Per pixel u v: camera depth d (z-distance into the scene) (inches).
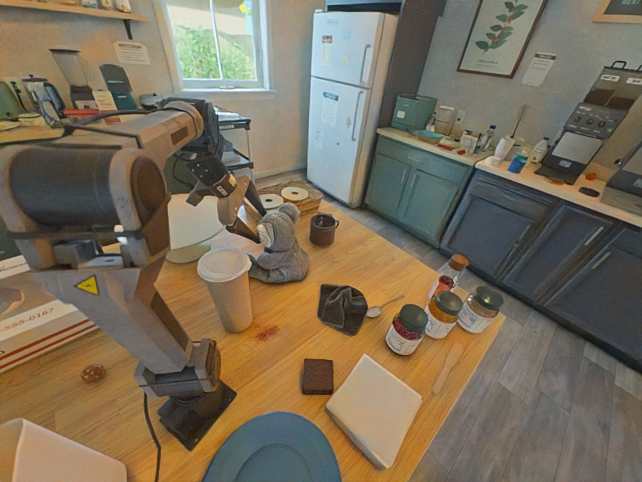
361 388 17.47
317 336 21.68
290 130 126.15
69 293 6.85
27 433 8.41
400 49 77.03
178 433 14.16
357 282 27.31
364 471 14.85
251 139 114.71
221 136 19.57
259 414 16.64
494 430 48.45
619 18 55.60
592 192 57.16
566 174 66.75
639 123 59.77
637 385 58.64
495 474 43.00
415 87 92.18
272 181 126.98
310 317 23.14
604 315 60.41
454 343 22.28
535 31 67.18
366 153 96.40
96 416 15.56
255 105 107.67
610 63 59.67
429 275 29.40
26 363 17.48
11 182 5.98
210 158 17.13
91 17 65.29
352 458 15.29
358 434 15.30
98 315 7.68
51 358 17.94
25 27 59.13
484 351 22.12
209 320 21.82
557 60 66.19
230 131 106.40
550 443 47.49
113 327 8.27
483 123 84.55
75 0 59.18
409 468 15.16
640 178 57.82
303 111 125.35
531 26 66.74
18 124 55.37
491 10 71.67
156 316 9.01
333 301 23.16
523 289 72.23
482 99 82.20
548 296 68.63
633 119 60.25
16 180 6.00
